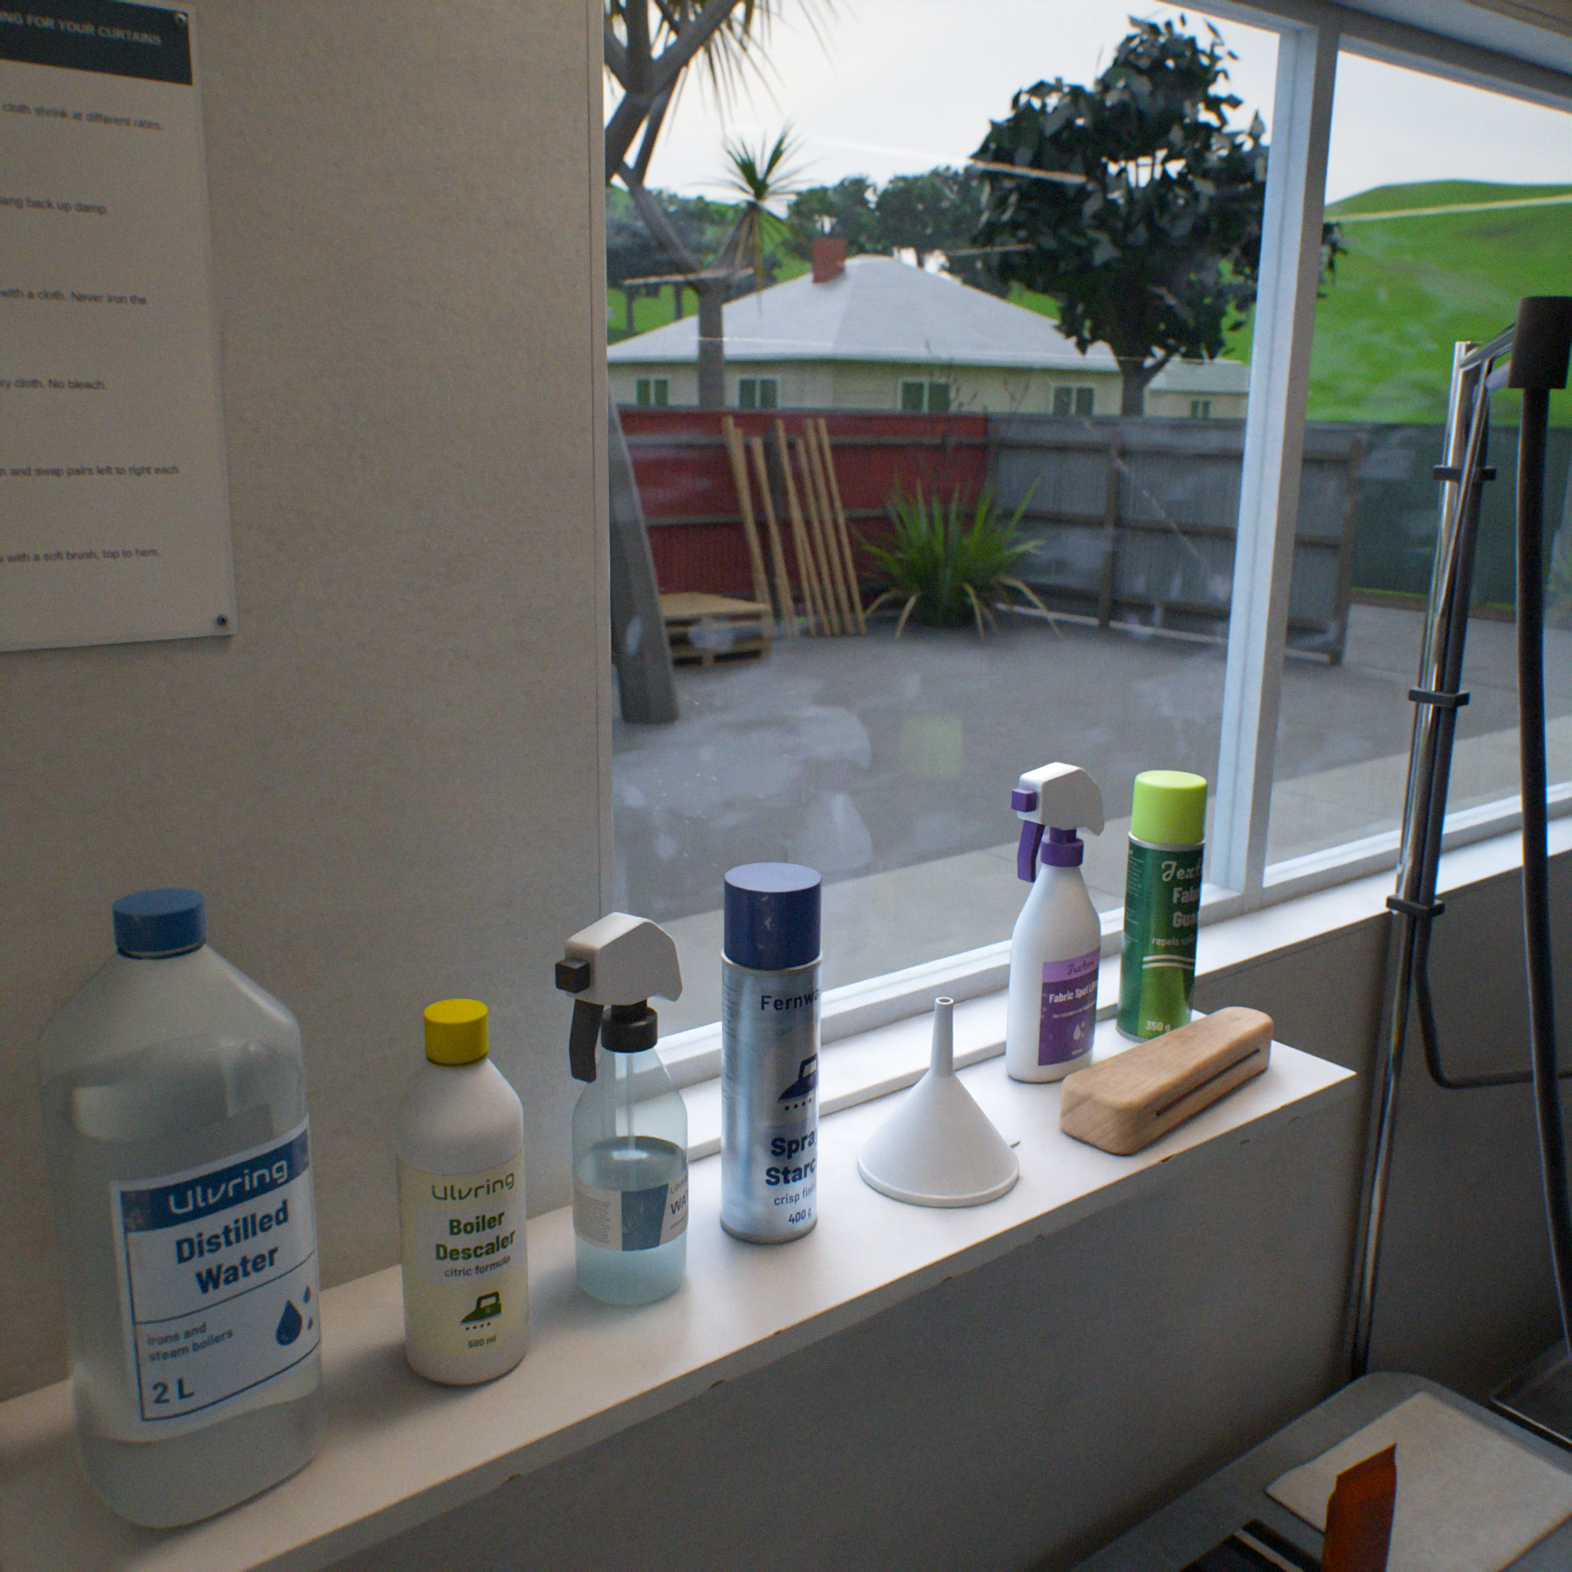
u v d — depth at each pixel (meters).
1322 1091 1.235
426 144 0.835
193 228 0.767
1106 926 1.502
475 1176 0.812
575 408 0.922
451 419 0.874
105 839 0.799
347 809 0.880
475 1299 0.828
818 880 0.959
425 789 0.908
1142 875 1.286
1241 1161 1.554
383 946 0.910
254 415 0.805
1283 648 1.575
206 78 0.760
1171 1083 1.143
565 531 0.934
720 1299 0.928
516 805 0.949
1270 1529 1.459
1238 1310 1.606
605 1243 0.907
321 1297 0.922
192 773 0.821
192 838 0.827
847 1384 1.244
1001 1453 1.393
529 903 0.968
